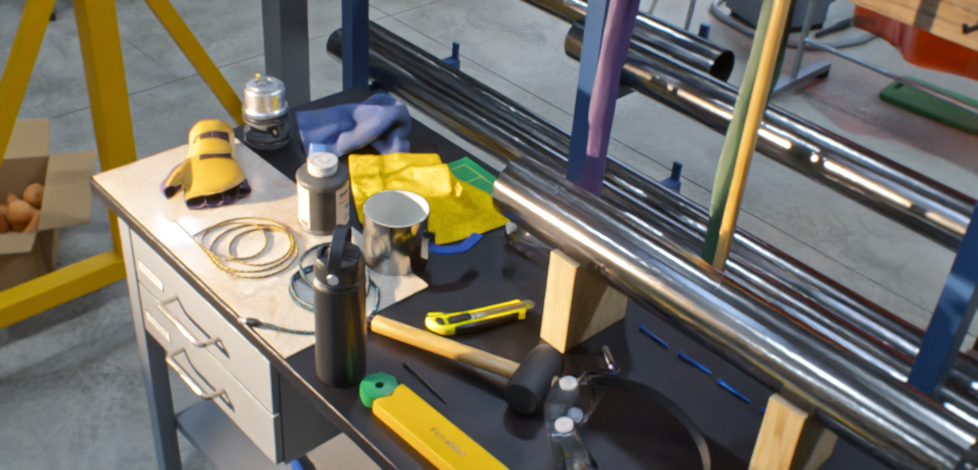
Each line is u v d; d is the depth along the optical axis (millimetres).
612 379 1486
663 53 2260
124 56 4064
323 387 1516
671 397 1540
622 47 2087
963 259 1771
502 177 1620
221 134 1971
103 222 3176
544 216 1564
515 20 4546
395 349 1591
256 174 1958
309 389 1519
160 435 2254
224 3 4516
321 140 2050
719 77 2373
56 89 3823
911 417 1226
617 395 1537
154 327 2037
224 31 4293
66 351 2710
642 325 1656
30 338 2742
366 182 1953
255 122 2005
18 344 2721
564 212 1545
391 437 1445
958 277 1789
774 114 2066
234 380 1818
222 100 2713
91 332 2775
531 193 1584
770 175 3620
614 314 1657
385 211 1782
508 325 1651
